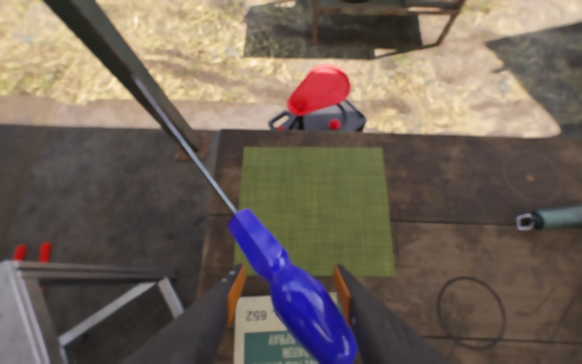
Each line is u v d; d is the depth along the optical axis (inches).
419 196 18.07
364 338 3.50
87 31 28.76
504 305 15.80
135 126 59.17
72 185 54.65
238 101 61.11
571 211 16.36
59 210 52.91
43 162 56.44
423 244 17.02
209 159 56.33
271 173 18.62
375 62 64.63
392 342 3.14
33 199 53.72
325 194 18.08
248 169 18.74
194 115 59.98
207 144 57.16
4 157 56.91
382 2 59.46
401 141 19.47
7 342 19.05
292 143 19.49
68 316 46.54
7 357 18.74
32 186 54.65
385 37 67.39
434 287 16.17
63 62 65.63
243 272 5.49
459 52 65.58
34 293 21.48
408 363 2.79
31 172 55.69
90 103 61.30
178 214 52.43
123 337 45.39
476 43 66.48
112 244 50.61
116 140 58.04
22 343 19.02
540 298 15.91
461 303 15.86
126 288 47.98
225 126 58.96
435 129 58.23
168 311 46.67
